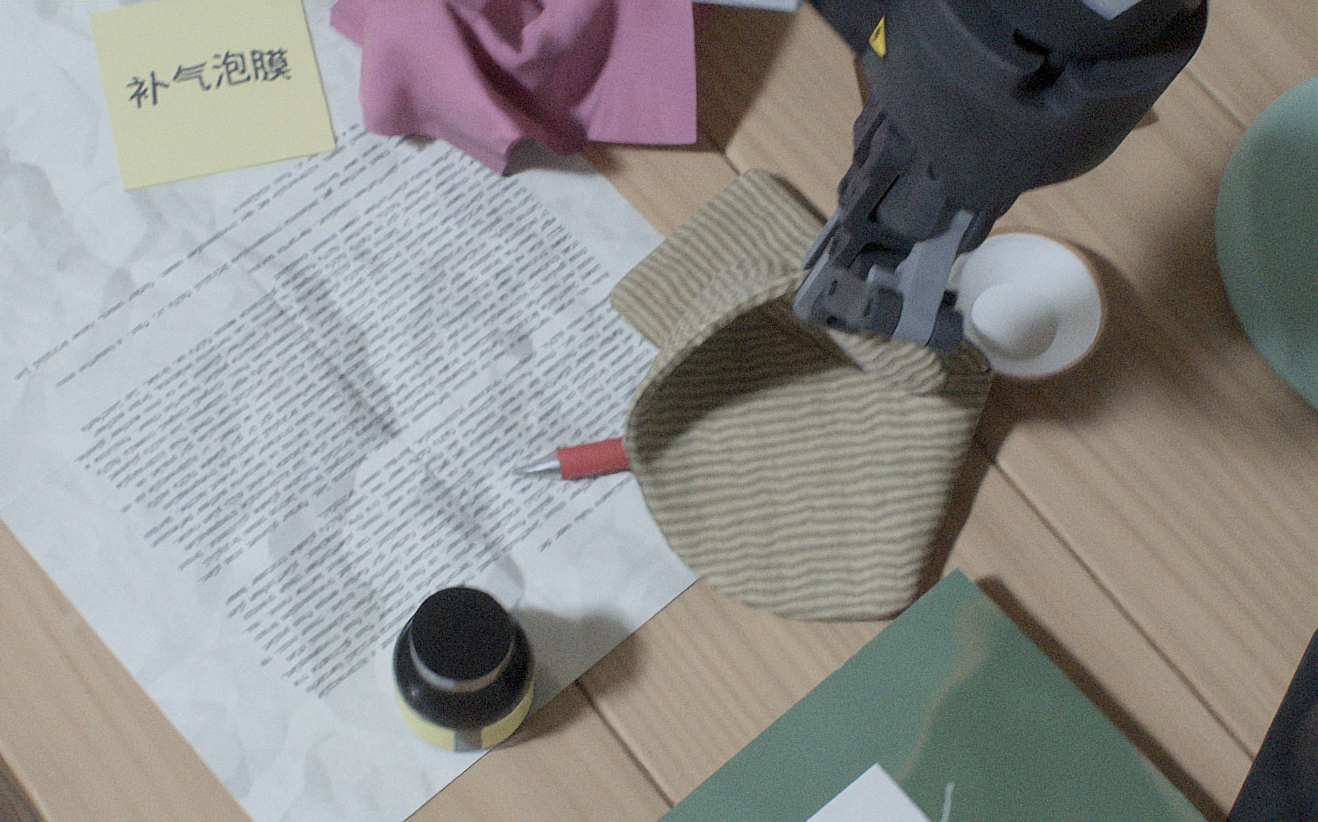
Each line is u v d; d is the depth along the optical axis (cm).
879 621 79.2
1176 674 78.9
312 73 86.7
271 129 85.7
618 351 82.8
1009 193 60.1
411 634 72.1
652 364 78.2
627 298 82.4
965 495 81.2
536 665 78.0
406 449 80.9
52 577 78.5
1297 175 83.8
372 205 84.7
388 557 79.3
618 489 80.6
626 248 84.4
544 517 80.1
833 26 59.5
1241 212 83.6
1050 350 82.9
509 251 84.2
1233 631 79.6
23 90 86.0
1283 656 79.3
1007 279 84.0
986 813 74.6
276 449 80.7
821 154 86.5
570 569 79.4
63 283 82.9
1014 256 83.7
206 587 78.6
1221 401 83.1
